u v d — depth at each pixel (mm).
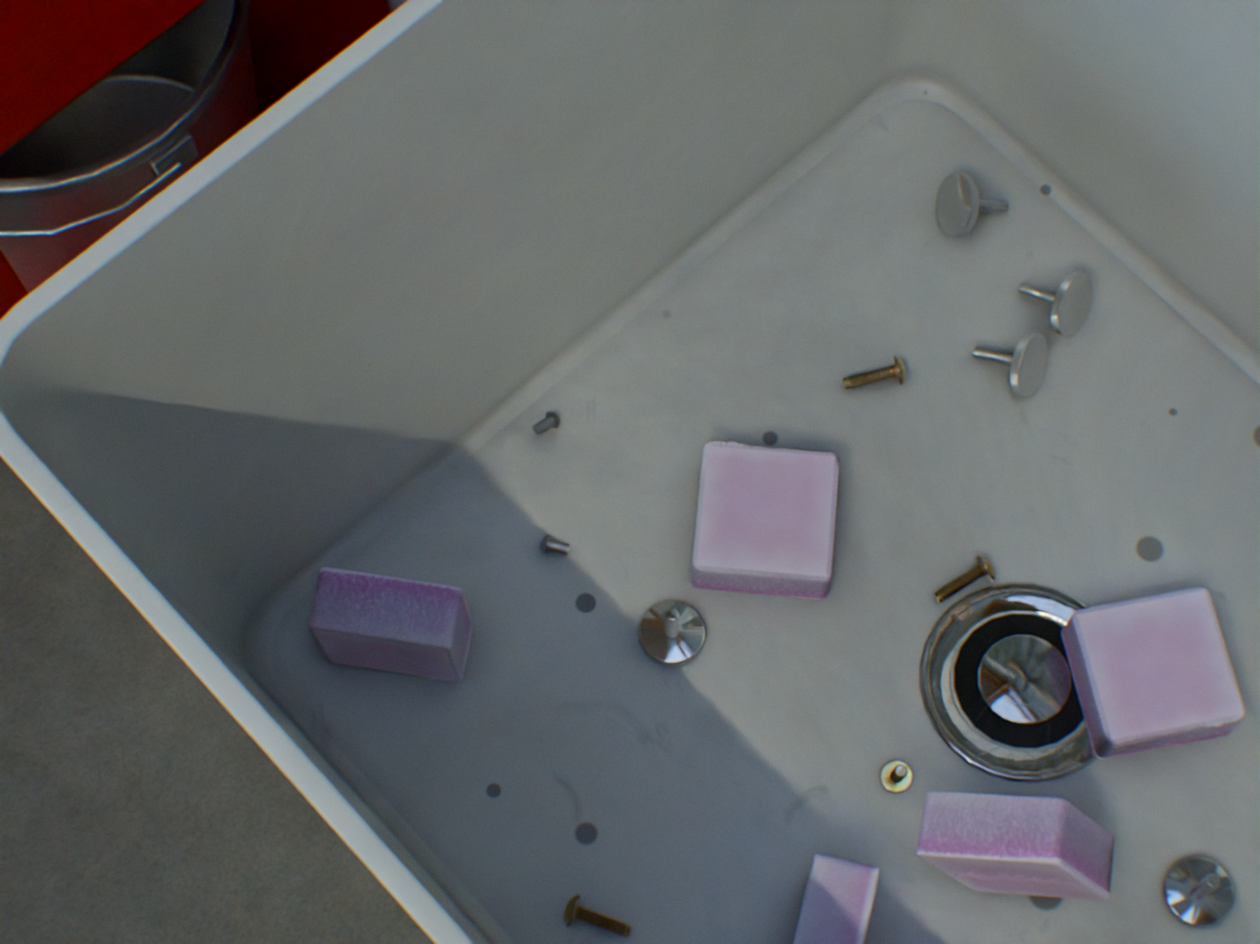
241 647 1001
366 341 903
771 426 1043
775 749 992
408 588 953
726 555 994
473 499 1033
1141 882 971
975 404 1046
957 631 1008
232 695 683
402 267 880
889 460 1037
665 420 1045
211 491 899
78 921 1517
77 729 1562
